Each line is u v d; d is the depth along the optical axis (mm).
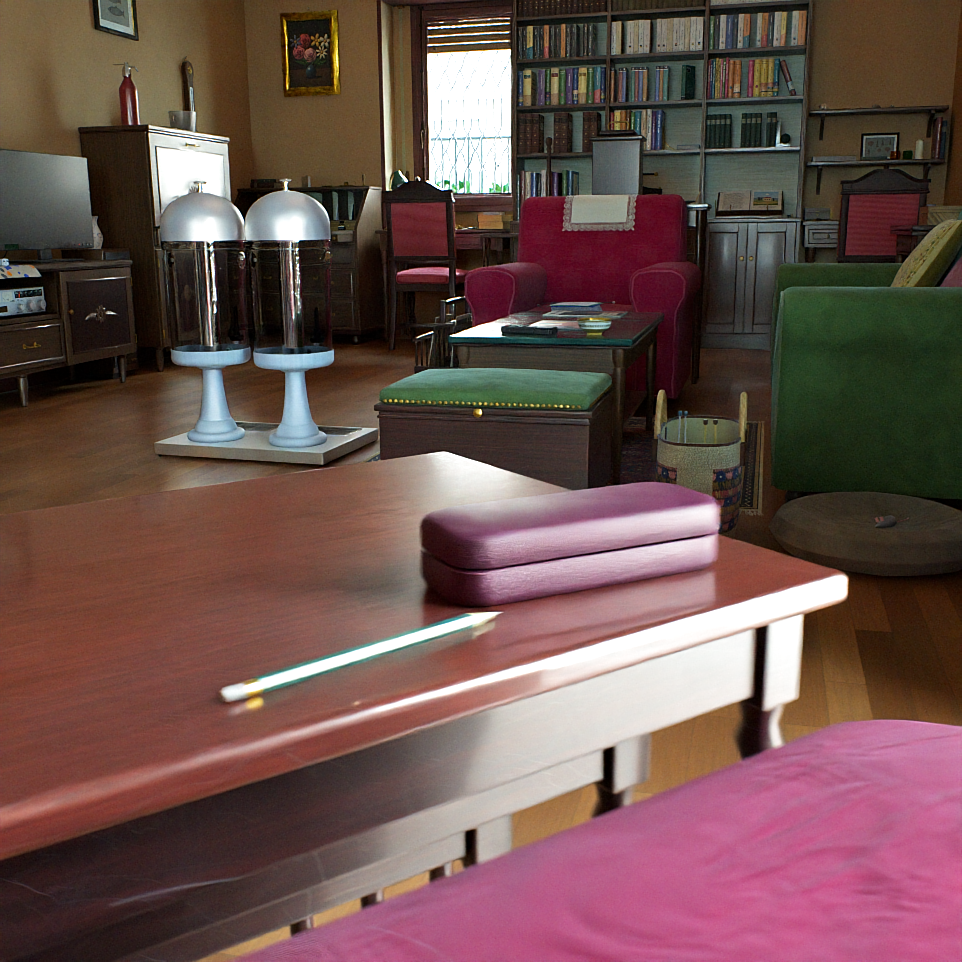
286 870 495
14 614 517
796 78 6624
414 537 640
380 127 7368
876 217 5859
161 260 5809
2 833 342
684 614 509
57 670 451
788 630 574
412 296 7273
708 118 6598
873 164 6512
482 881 282
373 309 7427
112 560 601
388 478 791
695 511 562
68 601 535
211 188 6285
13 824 343
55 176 5129
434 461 848
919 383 2722
